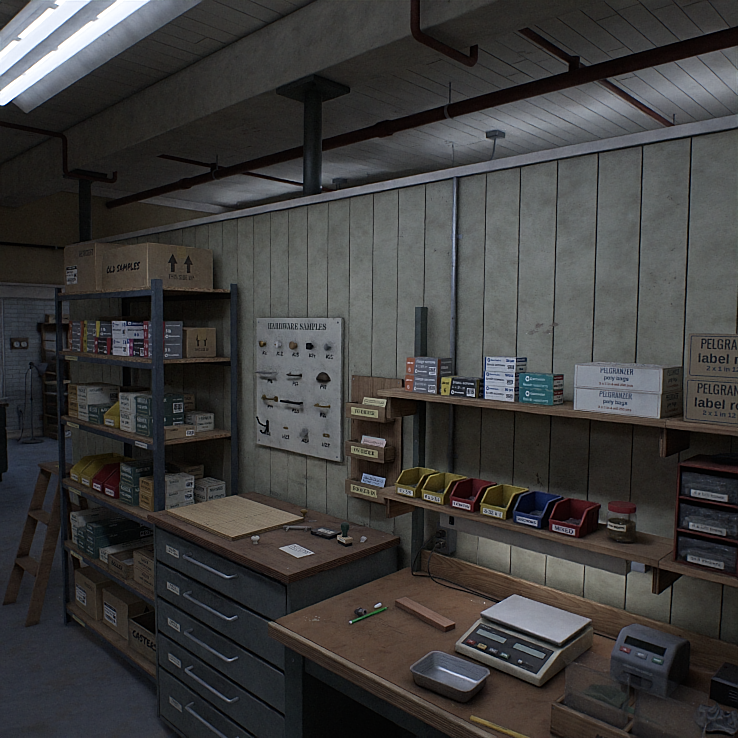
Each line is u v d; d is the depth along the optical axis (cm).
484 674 167.6
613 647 187.8
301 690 198.5
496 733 147.4
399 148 502.8
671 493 186.2
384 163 550.2
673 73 343.9
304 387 294.3
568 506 196.9
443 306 240.4
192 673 259.2
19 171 526.1
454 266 234.0
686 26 289.3
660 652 163.8
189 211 732.6
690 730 148.2
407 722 169.6
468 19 224.2
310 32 274.3
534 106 401.3
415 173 585.4
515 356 220.2
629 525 178.9
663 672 159.8
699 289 178.6
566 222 205.2
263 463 321.8
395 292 256.7
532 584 213.3
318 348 286.6
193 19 289.6
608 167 195.0
